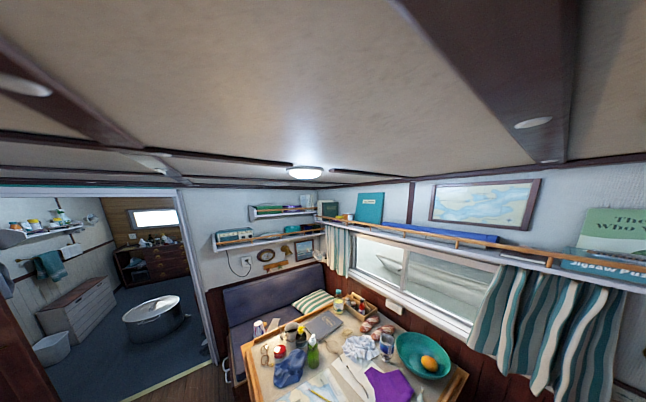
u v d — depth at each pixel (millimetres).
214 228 1239
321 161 436
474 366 776
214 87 141
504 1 74
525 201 570
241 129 228
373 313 1161
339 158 405
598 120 214
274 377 772
